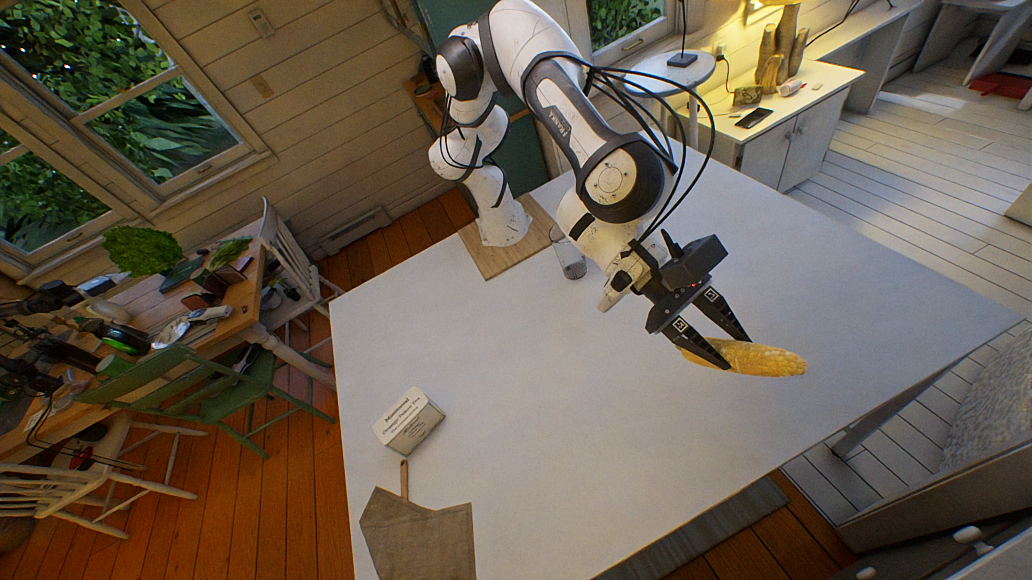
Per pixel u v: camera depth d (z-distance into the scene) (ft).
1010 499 2.063
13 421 5.495
